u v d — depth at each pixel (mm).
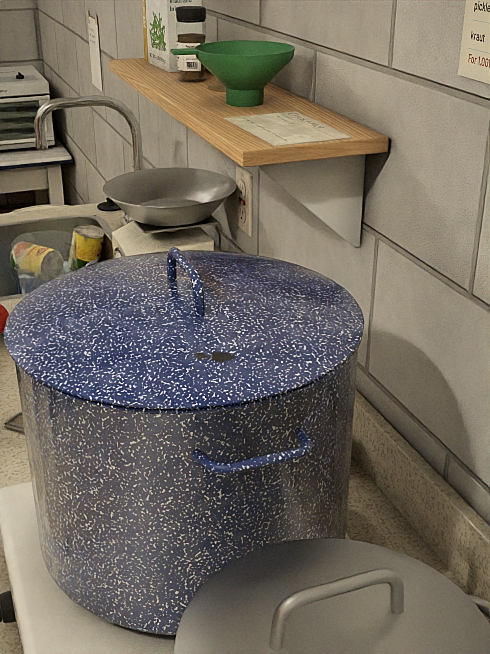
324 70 1147
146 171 1611
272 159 964
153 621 774
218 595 610
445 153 912
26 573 877
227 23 1461
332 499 801
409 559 649
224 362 707
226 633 571
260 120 1078
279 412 698
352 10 1050
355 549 654
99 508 734
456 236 917
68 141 3250
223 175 1582
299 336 751
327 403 738
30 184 3193
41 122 1786
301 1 1179
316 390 718
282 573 619
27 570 881
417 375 1044
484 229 868
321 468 764
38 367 717
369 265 1115
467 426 957
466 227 897
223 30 1485
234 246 1614
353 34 1057
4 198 3728
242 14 1391
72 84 2973
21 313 811
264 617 575
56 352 732
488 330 890
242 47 1206
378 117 1033
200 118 1092
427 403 1032
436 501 1005
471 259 898
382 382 1134
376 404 1161
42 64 3550
